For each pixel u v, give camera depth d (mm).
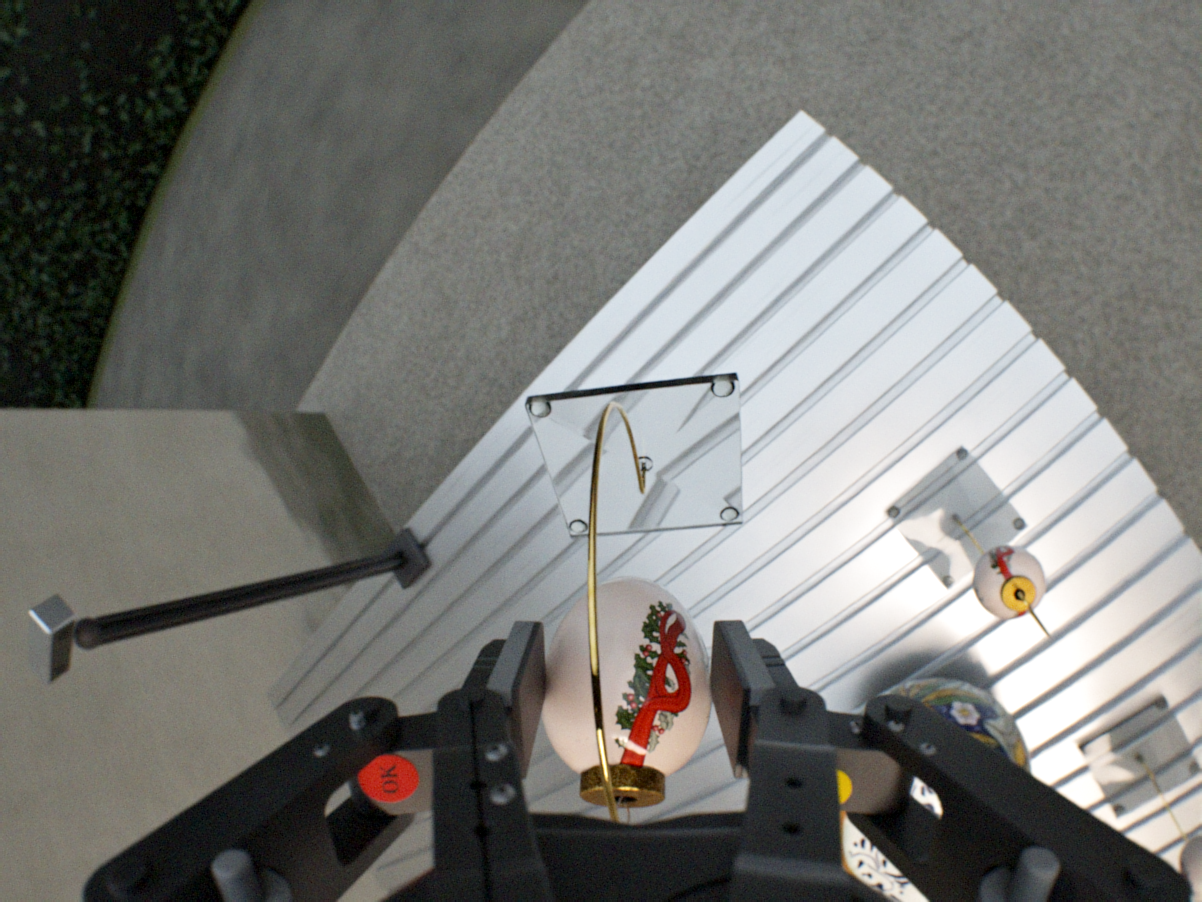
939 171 1118
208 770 991
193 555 1314
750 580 523
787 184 485
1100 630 378
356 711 90
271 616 1377
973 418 426
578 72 1530
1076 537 388
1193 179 843
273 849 63
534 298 1636
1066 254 1004
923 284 438
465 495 676
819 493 491
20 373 3064
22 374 3083
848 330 471
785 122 1273
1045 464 408
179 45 2394
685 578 553
